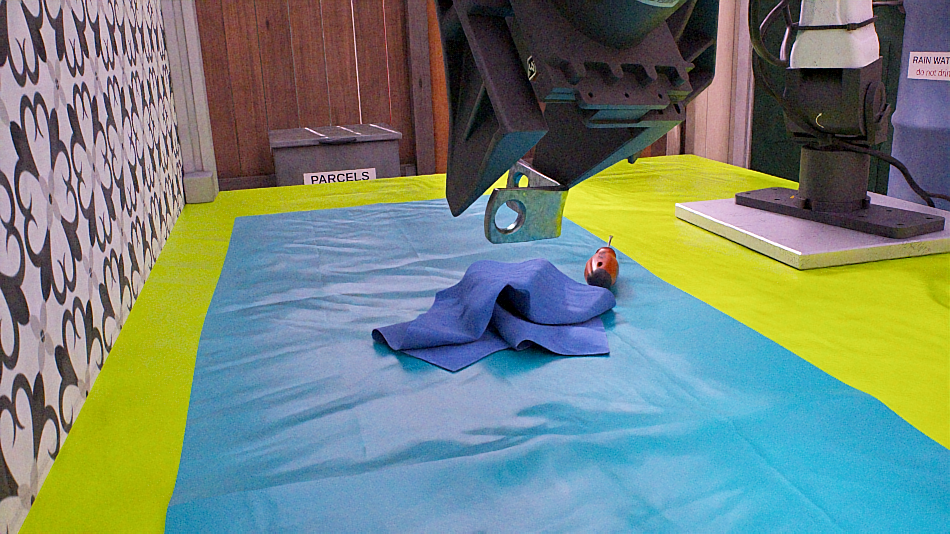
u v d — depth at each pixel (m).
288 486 0.370
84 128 0.556
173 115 1.048
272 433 0.433
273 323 0.601
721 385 0.466
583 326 0.562
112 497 0.379
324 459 0.402
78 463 0.412
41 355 0.412
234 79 3.696
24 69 0.434
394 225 0.890
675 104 0.352
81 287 0.504
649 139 0.357
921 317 0.564
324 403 0.466
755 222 0.785
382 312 0.616
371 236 0.852
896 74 2.710
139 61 0.820
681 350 0.519
